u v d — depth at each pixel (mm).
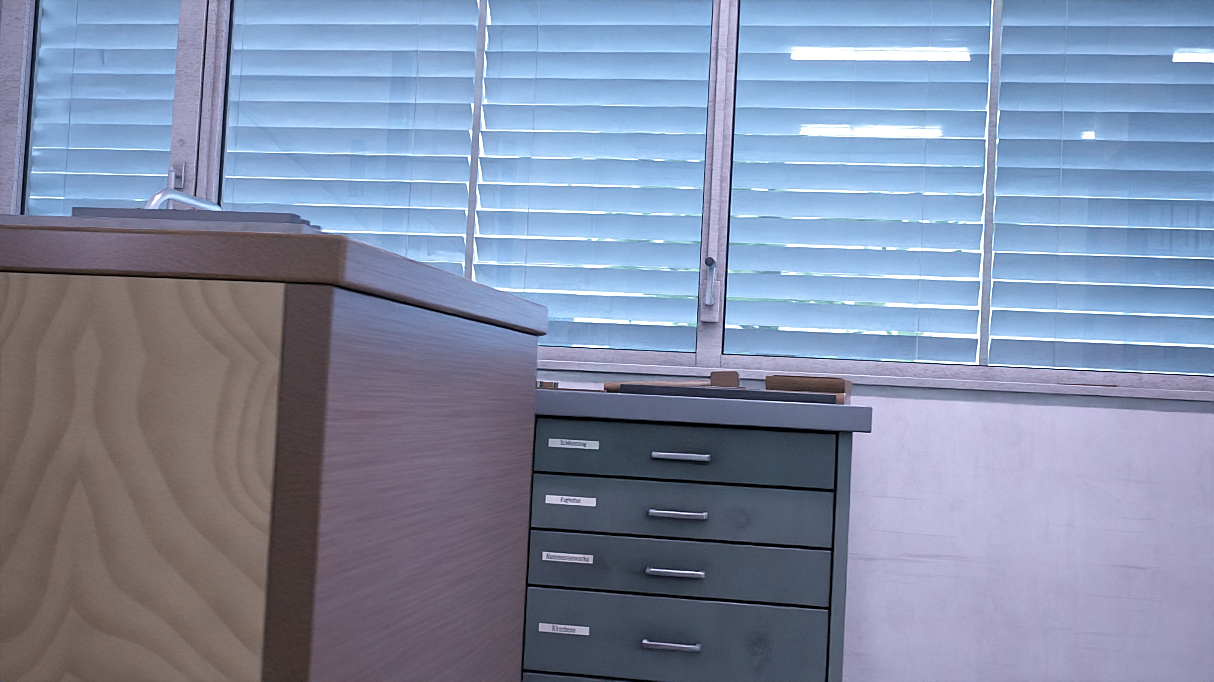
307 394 776
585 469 2337
